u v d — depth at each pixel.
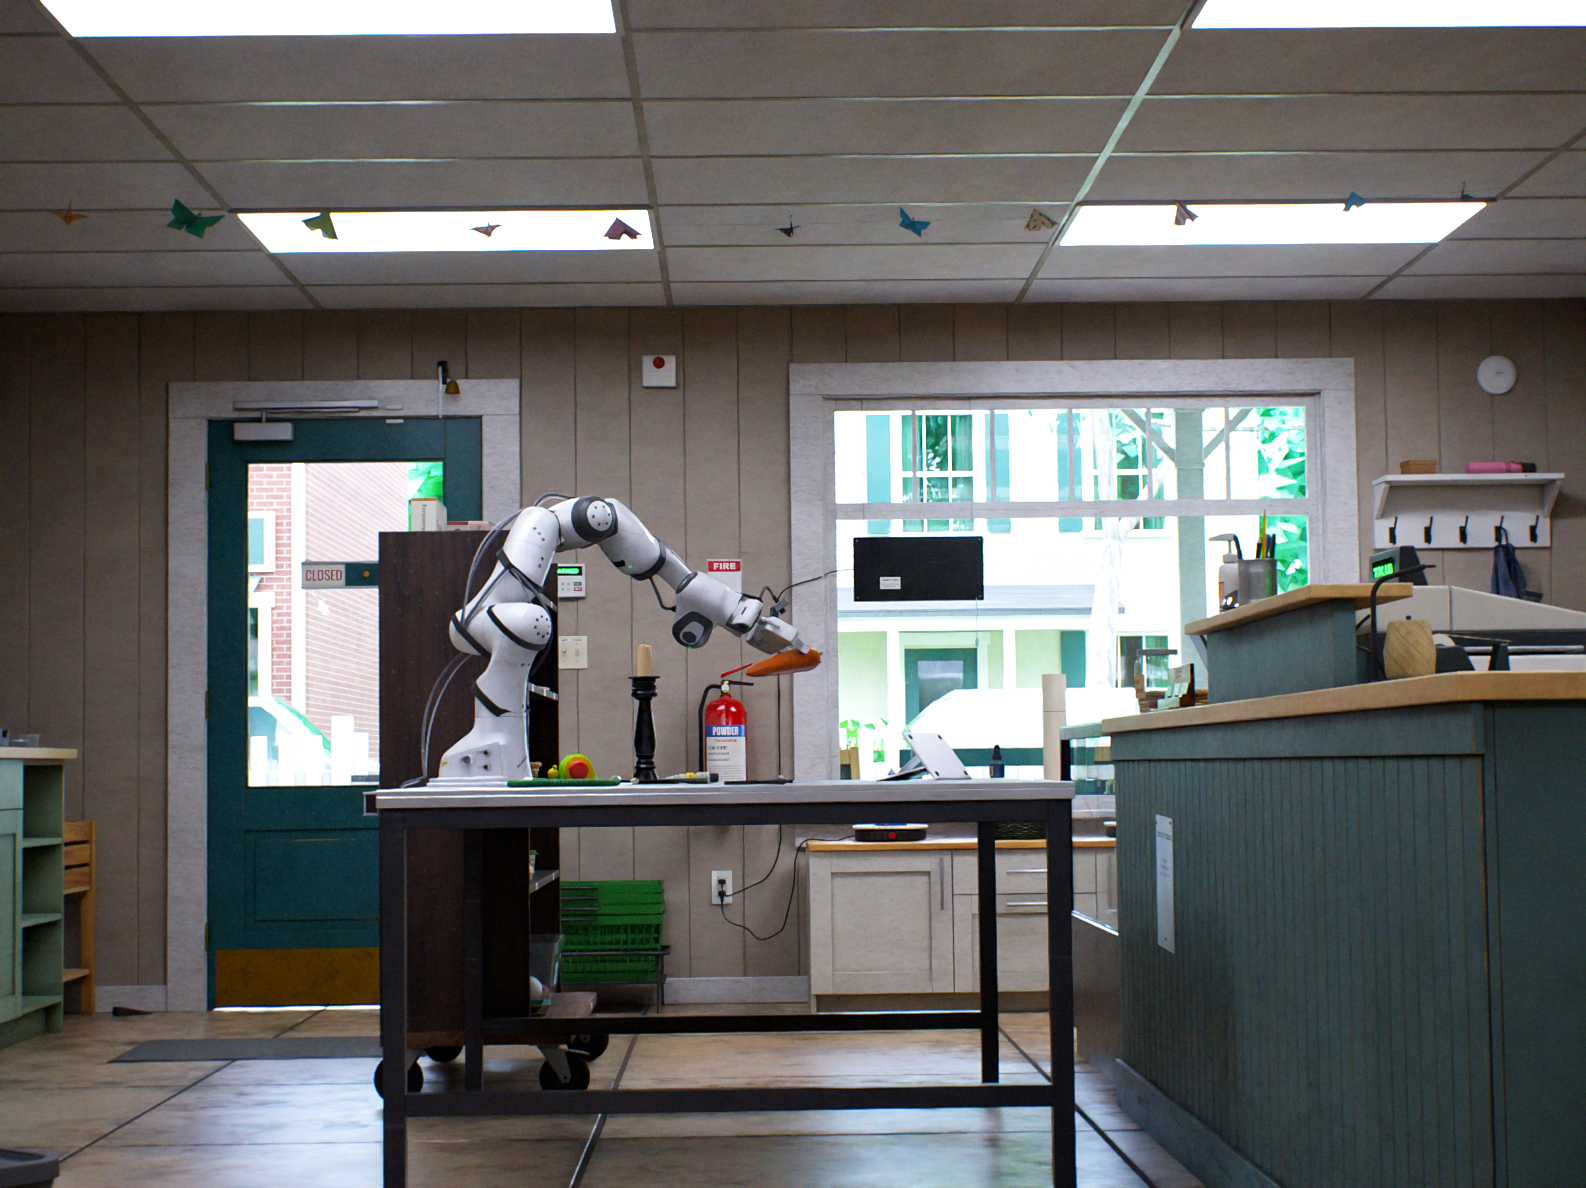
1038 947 8.725
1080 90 6.428
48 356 9.317
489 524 6.597
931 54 6.086
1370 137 6.955
